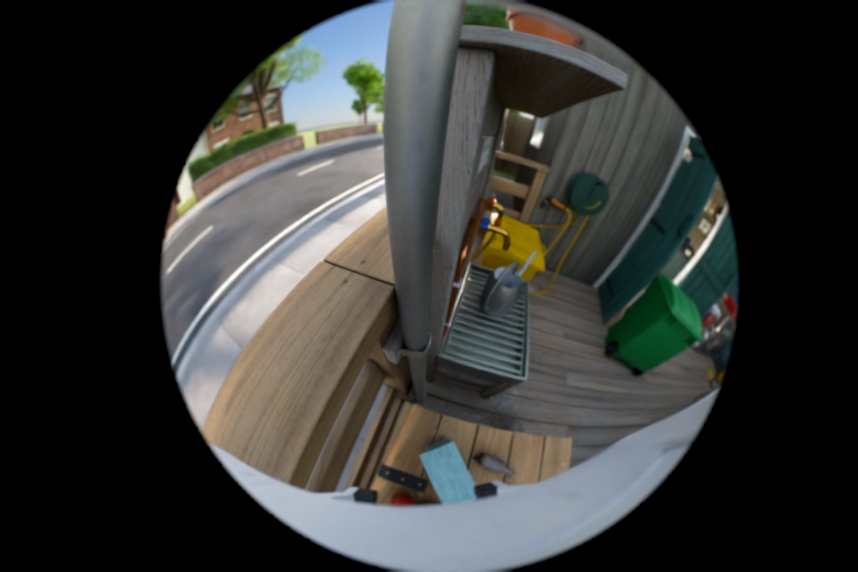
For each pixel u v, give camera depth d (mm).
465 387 1078
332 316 178
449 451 309
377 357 329
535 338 1381
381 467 351
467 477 272
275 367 127
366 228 295
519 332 831
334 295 196
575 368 1218
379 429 503
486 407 1001
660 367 1210
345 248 254
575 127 981
